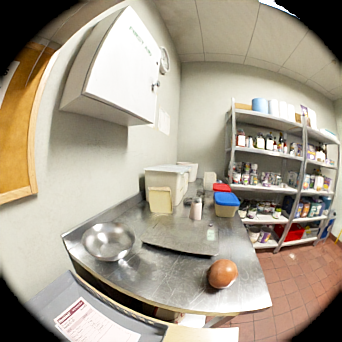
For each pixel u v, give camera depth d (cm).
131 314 14.8
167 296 17.5
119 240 34.3
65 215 25.9
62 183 25.4
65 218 25.8
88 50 14.2
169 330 12.6
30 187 14.0
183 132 152.1
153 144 86.5
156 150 93.0
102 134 39.7
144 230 43.2
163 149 107.7
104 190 44.3
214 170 150.6
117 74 22.5
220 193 67.1
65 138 24.6
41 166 18.1
